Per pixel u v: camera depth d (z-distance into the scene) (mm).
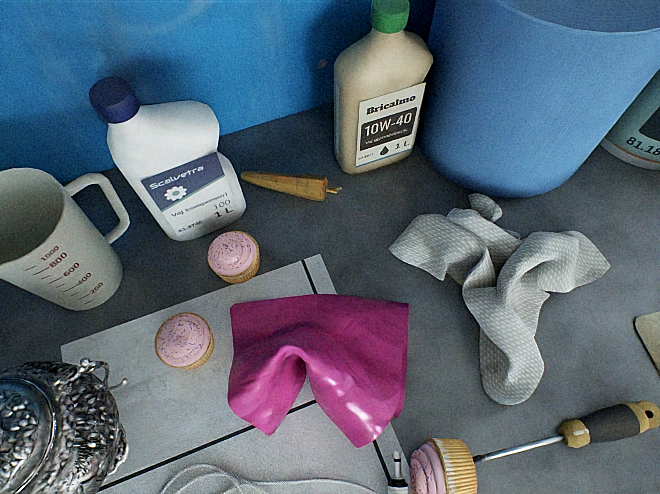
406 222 602
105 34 481
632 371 516
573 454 480
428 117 590
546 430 490
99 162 628
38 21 446
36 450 362
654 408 477
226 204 556
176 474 470
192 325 487
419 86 513
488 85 472
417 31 639
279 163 645
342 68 486
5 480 350
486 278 526
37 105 521
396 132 572
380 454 480
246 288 562
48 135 561
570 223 600
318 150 655
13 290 565
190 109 455
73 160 608
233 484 469
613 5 398
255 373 440
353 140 560
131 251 587
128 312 551
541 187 599
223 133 668
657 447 482
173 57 533
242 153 653
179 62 541
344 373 456
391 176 634
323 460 478
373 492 454
